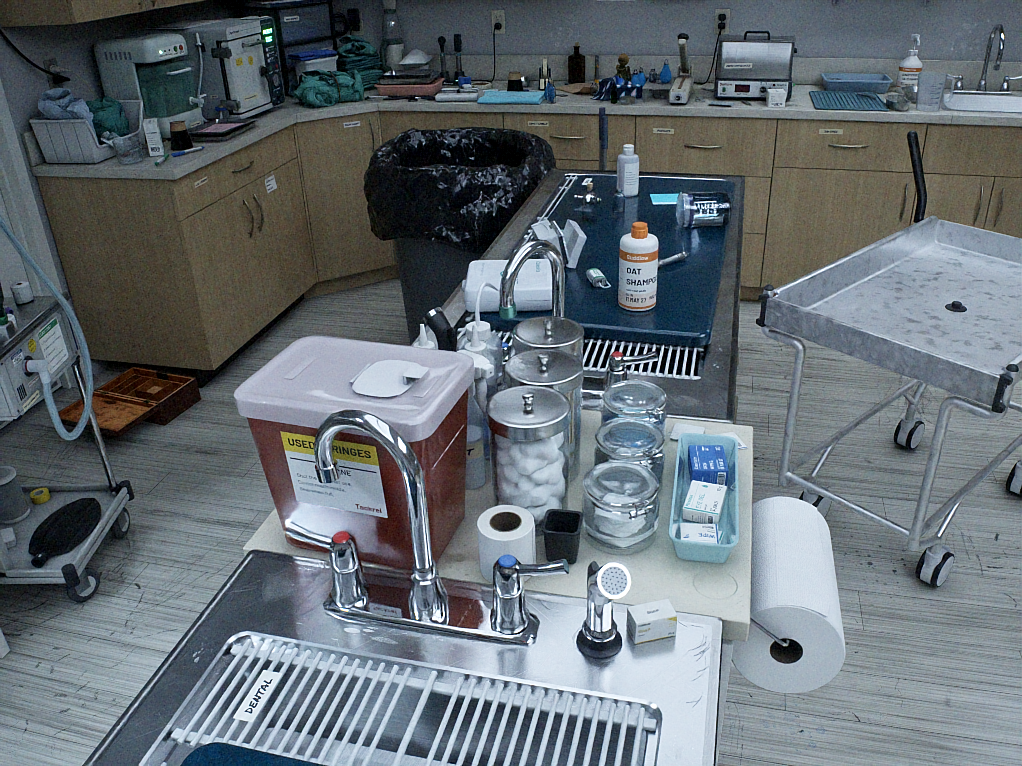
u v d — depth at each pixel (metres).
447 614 1.020
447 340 1.525
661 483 1.236
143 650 2.224
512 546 1.050
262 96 3.794
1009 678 2.045
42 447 3.128
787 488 2.764
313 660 0.989
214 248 3.359
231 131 3.437
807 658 1.160
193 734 0.900
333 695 1.019
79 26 3.336
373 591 1.059
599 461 1.221
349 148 4.043
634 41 4.201
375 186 2.895
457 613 1.021
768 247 3.904
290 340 3.868
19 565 2.310
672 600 1.048
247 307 3.635
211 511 2.754
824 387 3.335
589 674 0.950
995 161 3.495
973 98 3.787
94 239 3.267
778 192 3.776
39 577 2.268
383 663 0.976
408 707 0.995
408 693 0.983
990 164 3.506
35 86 3.152
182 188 3.124
